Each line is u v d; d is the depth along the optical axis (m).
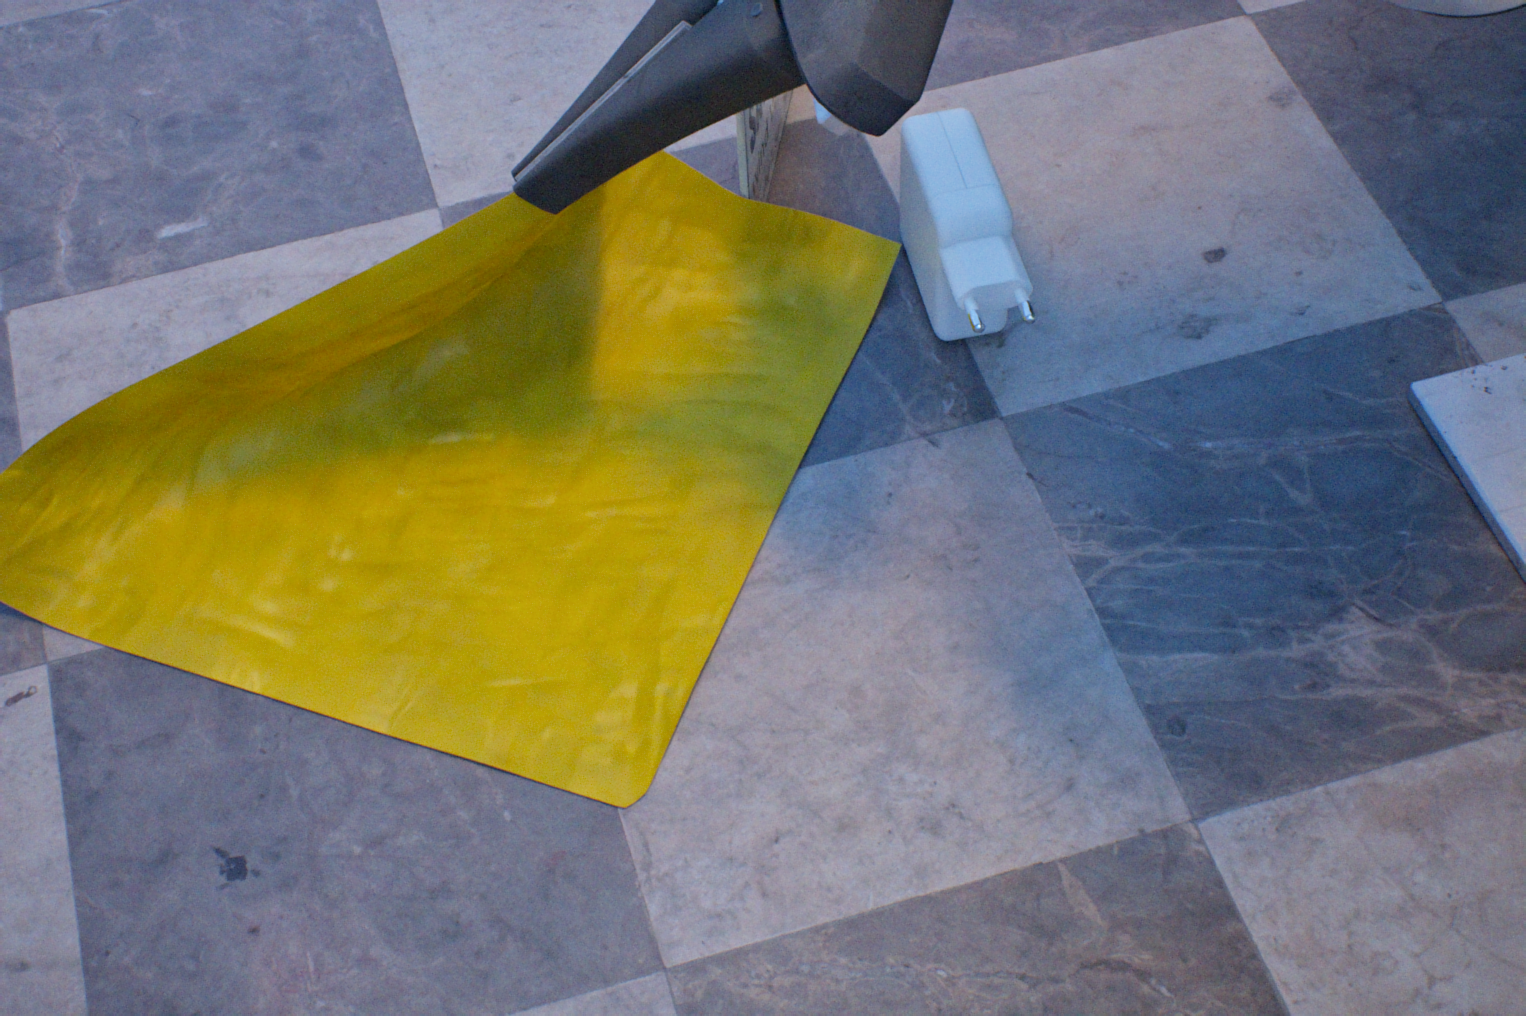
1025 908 0.765
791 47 0.678
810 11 0.674
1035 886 0.770
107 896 0.789
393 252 0.978
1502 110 0.991
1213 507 0.865
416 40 1.064
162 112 1.044
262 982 0.765
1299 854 0.771
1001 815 0.788
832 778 0.801
